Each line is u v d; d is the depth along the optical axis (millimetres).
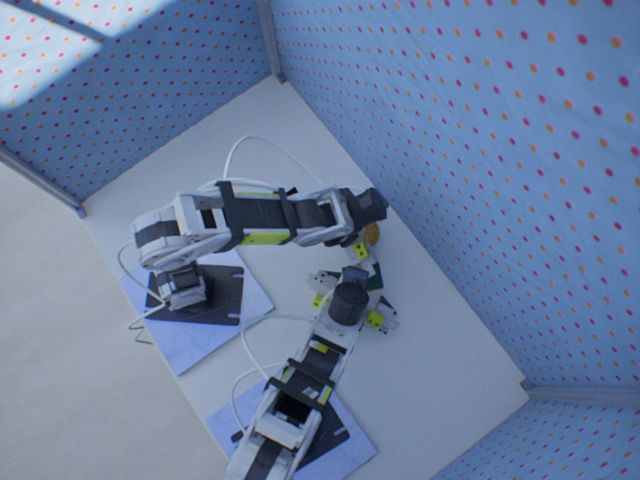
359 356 1044
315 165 1162
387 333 1053
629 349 583
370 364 1038
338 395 1025
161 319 1061
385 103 799
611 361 643
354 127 1006
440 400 1010
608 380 682
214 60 1055
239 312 1056
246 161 1174
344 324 855
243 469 597
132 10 809
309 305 1078
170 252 693
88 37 797
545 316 751
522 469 699
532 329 828
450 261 994
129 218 1154
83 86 880
